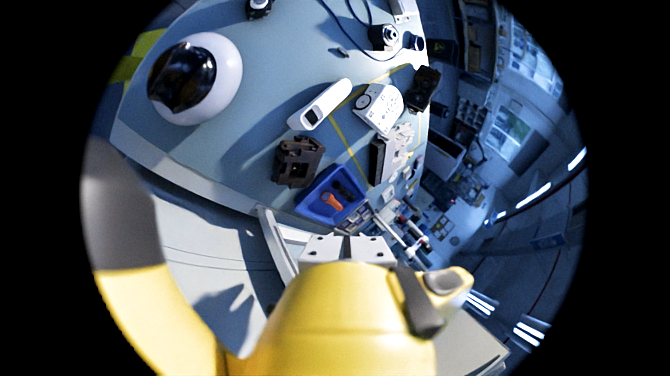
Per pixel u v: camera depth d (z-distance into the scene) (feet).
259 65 0.454
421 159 2.228
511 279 2.695
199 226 0.773
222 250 0.837
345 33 0.487
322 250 0.402
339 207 1.629
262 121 0.686
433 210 12.471
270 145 0.819
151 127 0.254
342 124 1.012
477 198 9.323
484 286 3.914
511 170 6.383
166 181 0.634
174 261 0.423
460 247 9.777
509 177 6.958
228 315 0.482
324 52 0.554
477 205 9.508
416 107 1.022
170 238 0.476
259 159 0.836
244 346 0.372
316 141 0.908
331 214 1.816
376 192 2.183
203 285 0.500
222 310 0.478
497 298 2.792
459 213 10.993
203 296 0.445
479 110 6.097
